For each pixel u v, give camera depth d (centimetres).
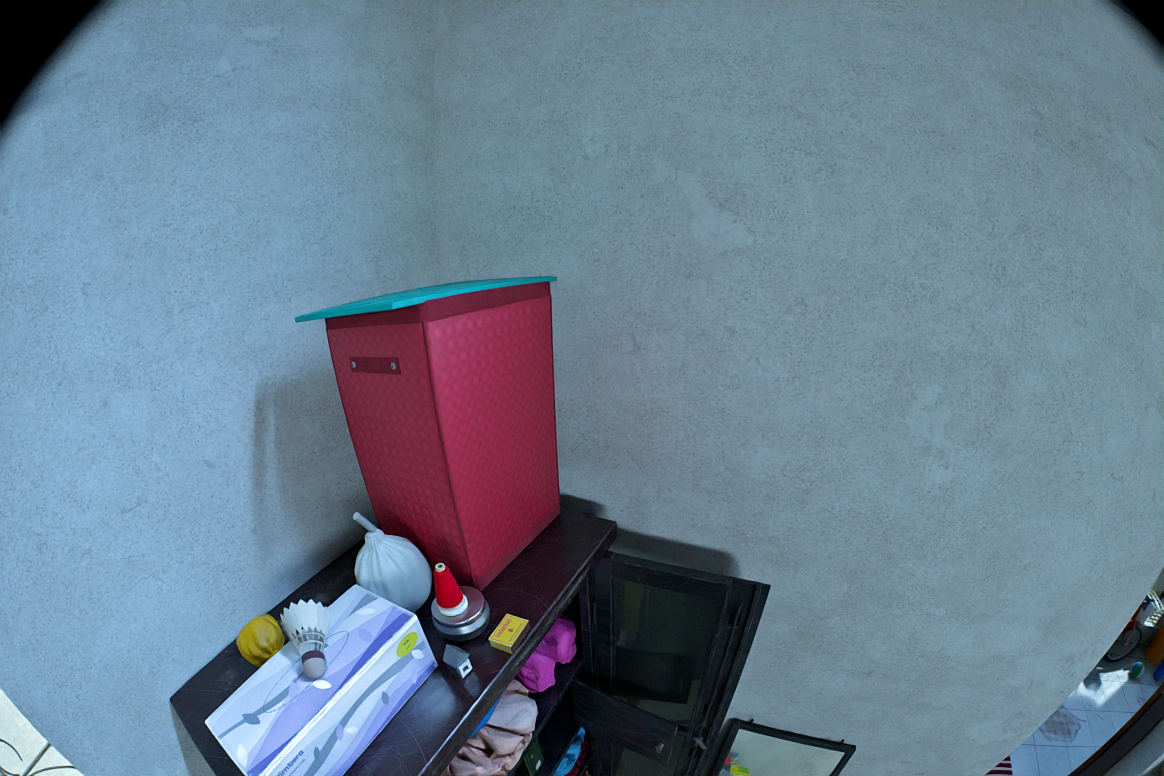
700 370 68.8
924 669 77.2
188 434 41.1
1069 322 37.2
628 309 68.4
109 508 30.5
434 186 68.6
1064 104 18.2
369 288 64.6
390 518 64.3
